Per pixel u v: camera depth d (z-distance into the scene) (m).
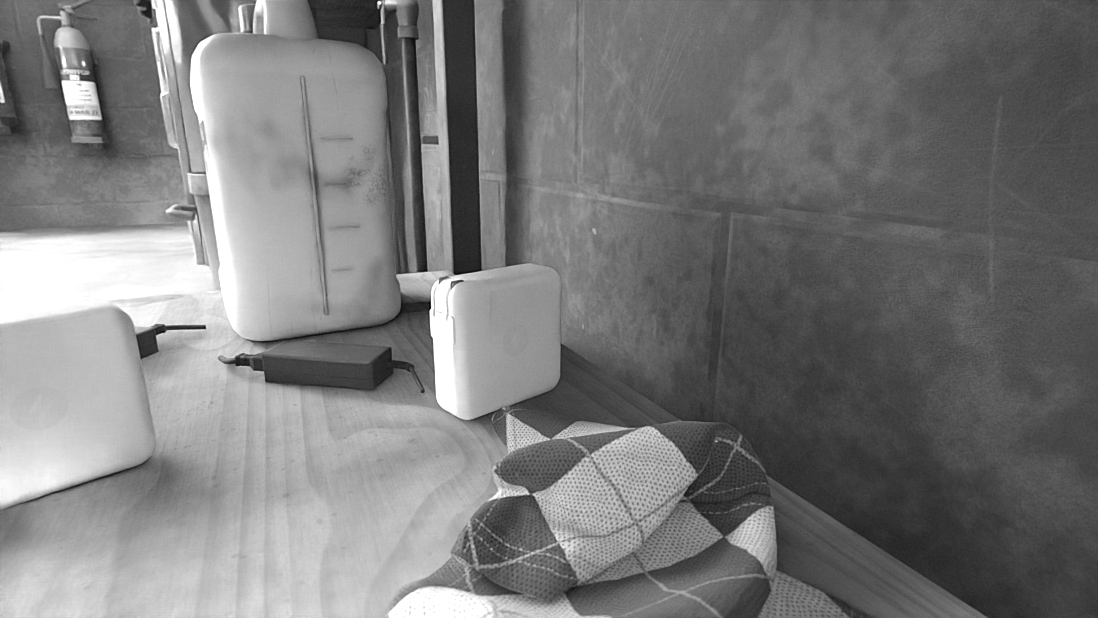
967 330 0.268
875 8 0.290
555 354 0.366
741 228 0.388
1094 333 0.226
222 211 0.436
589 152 0.554
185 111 1.346
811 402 0.352
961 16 0.255
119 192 2.620
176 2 1.291
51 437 0.257
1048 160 0.233
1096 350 0.227
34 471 0.255
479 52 0.781
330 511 0.252
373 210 0.478
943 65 0.264
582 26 0.541
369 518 0.247
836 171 0.319
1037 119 0.235
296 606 0.200
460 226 0.738
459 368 0.320
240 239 0.437
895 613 0.197
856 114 0.305
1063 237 0.232
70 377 0.258
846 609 0.195
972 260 0.263
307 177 0.447
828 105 0.319
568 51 0.567
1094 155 0.220
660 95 0.449
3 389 0.242
